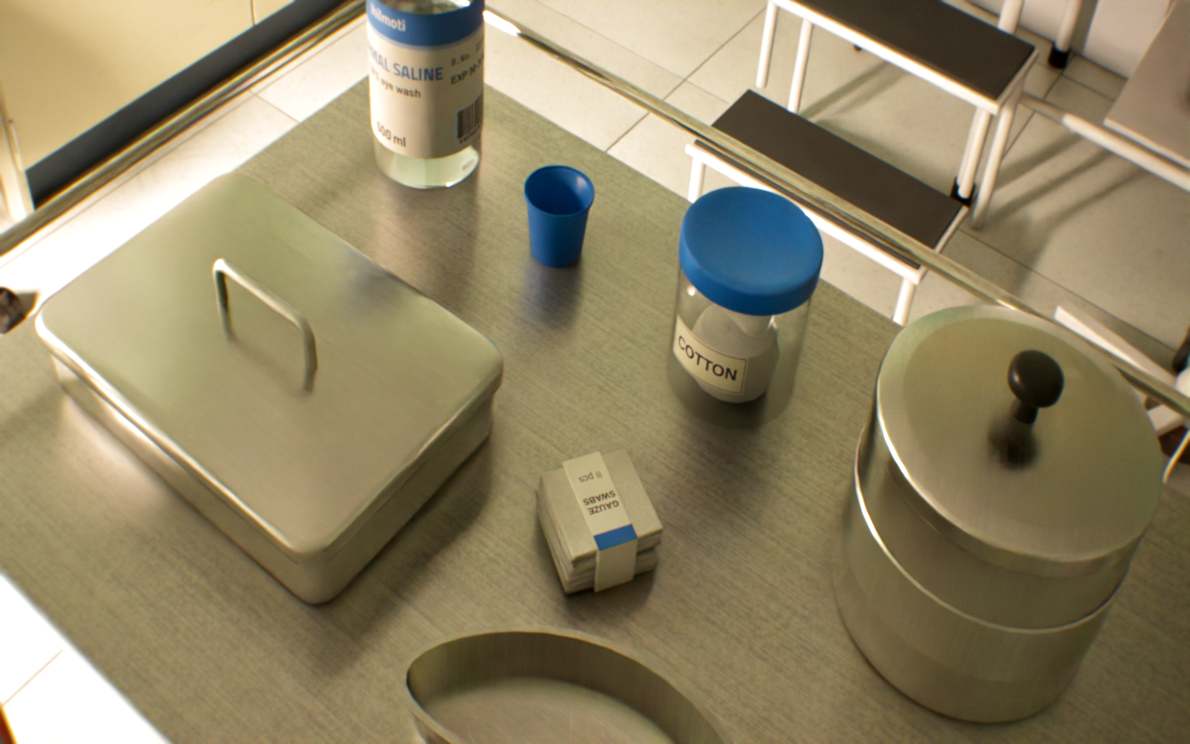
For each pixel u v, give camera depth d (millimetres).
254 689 581
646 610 629
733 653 617
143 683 577
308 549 577
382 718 577
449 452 653
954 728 600
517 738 576
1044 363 560
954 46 2005
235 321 664
